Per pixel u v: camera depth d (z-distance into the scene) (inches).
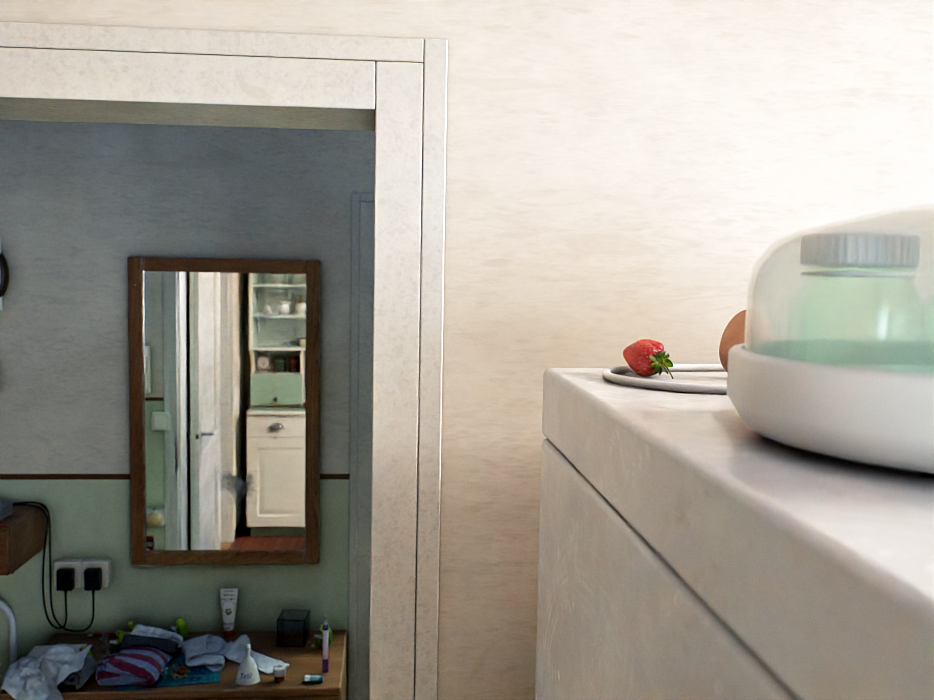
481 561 35.72
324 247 102.13
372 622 35.43
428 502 35.22
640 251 35.22
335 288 102.60
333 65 33.58
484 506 35.55
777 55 35.03
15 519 95.69
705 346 35.74
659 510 18.43
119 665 89.82
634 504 20.28
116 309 100.85
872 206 35.83
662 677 18.11
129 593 103.56
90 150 99.25
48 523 102.18
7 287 99.72
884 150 35.68
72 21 32.85
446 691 36.04
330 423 103.81
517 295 34.97
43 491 101.84
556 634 29.20
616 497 21.86
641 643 19.61
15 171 98.80
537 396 35.36
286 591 105.00
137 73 33.04
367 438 104.15
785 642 12.60
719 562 15.11
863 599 10.57
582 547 25.53
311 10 33.49
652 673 18.78
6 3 32.62
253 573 104.52
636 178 34.98
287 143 100.87
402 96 33.87
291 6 33.42
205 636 100.13
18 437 101.13
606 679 22.63
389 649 35.57
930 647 9.27
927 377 14.37
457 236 34.60
